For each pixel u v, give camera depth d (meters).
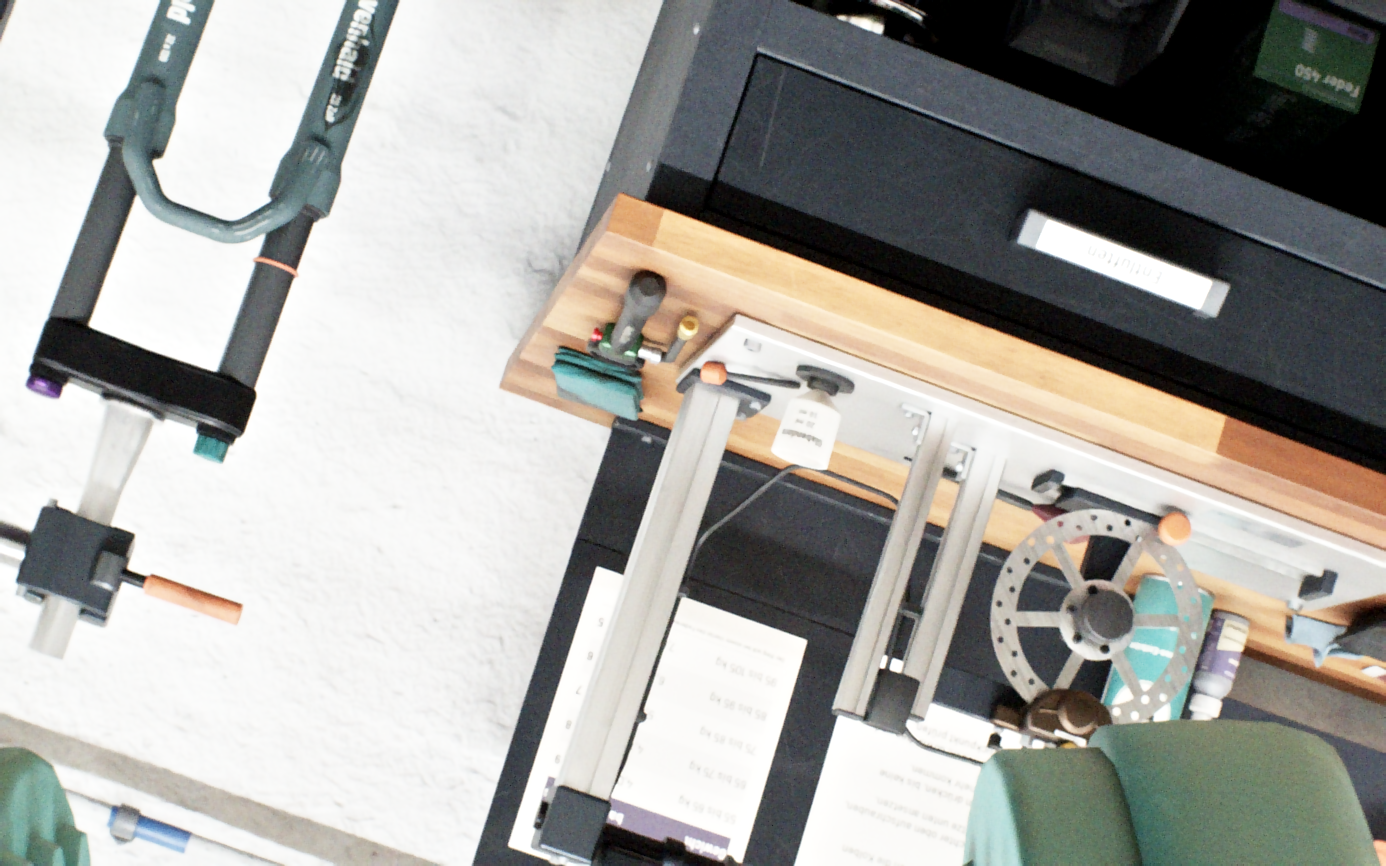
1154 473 2.342
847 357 2.317
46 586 2.360
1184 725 0.096
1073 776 0.094
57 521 2.371
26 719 2.788
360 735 2.862
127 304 2.925
